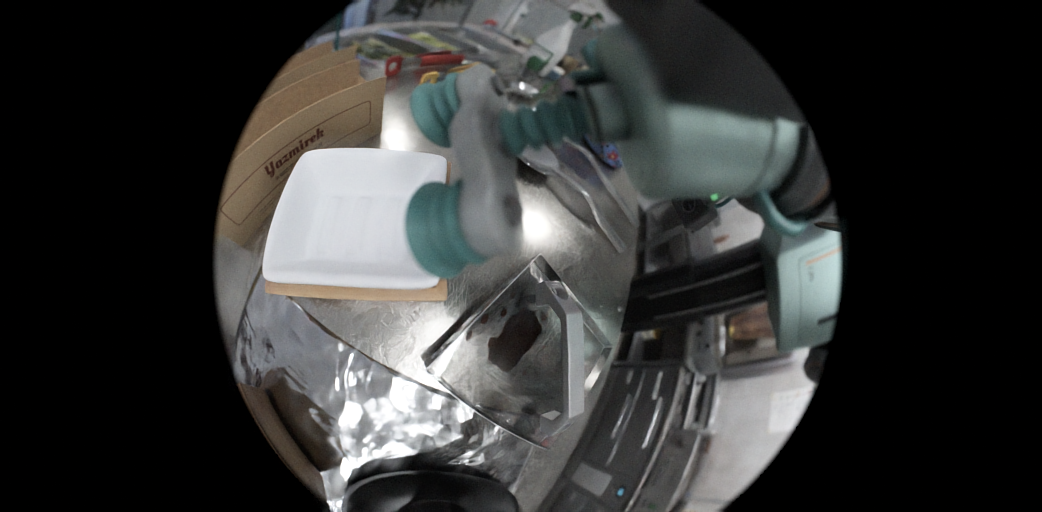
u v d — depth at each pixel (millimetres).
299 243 60
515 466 110
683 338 1496
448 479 76
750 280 310
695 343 912
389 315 109
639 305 670
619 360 1509
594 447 896
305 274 50
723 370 879
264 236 52
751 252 299
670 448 553
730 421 557
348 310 93
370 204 99
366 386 83
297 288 52
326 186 77
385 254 99
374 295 80
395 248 104
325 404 58
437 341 122
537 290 143
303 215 62
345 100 65
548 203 217
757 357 623
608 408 1090
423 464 78
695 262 505
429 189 53
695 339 930
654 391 913
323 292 62
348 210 90
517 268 173
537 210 205
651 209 2290
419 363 110
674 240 2396
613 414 1019
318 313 77
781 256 147
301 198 58
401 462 70
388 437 75
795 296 120
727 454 378
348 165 78
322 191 76
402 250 107
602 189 297
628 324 729
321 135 69
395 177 102
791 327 124
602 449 843
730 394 711
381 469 58
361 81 85
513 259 173
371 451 62
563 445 140
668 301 568
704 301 458
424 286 87
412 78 165
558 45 277
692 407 702
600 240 249
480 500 78
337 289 68
